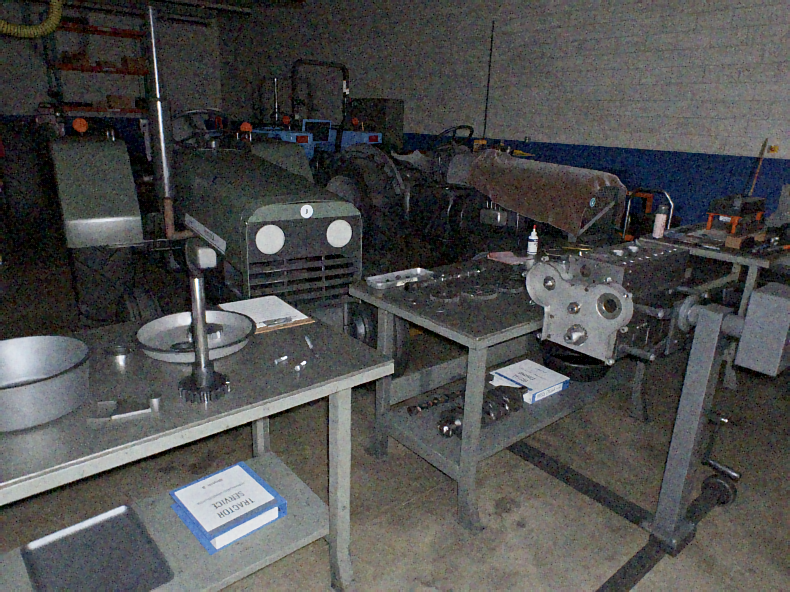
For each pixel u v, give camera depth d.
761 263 3.050
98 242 3.287
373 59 11.530
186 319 1.804
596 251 1.920
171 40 16.059
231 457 2.541
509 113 9.148
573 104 8.241
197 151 3.083
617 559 2.029
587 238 3.986
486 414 2.339
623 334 1.819
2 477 1.050
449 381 2.733
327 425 2.830
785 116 6.271
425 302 2.125
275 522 1.810
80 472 1.120
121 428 1.223
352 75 12.157
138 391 1.384
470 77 9.646
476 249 4.087
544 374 2.810
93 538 1.710
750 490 2.442
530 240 2.935
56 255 5.807
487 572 1.949
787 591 1.915
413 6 10.399
